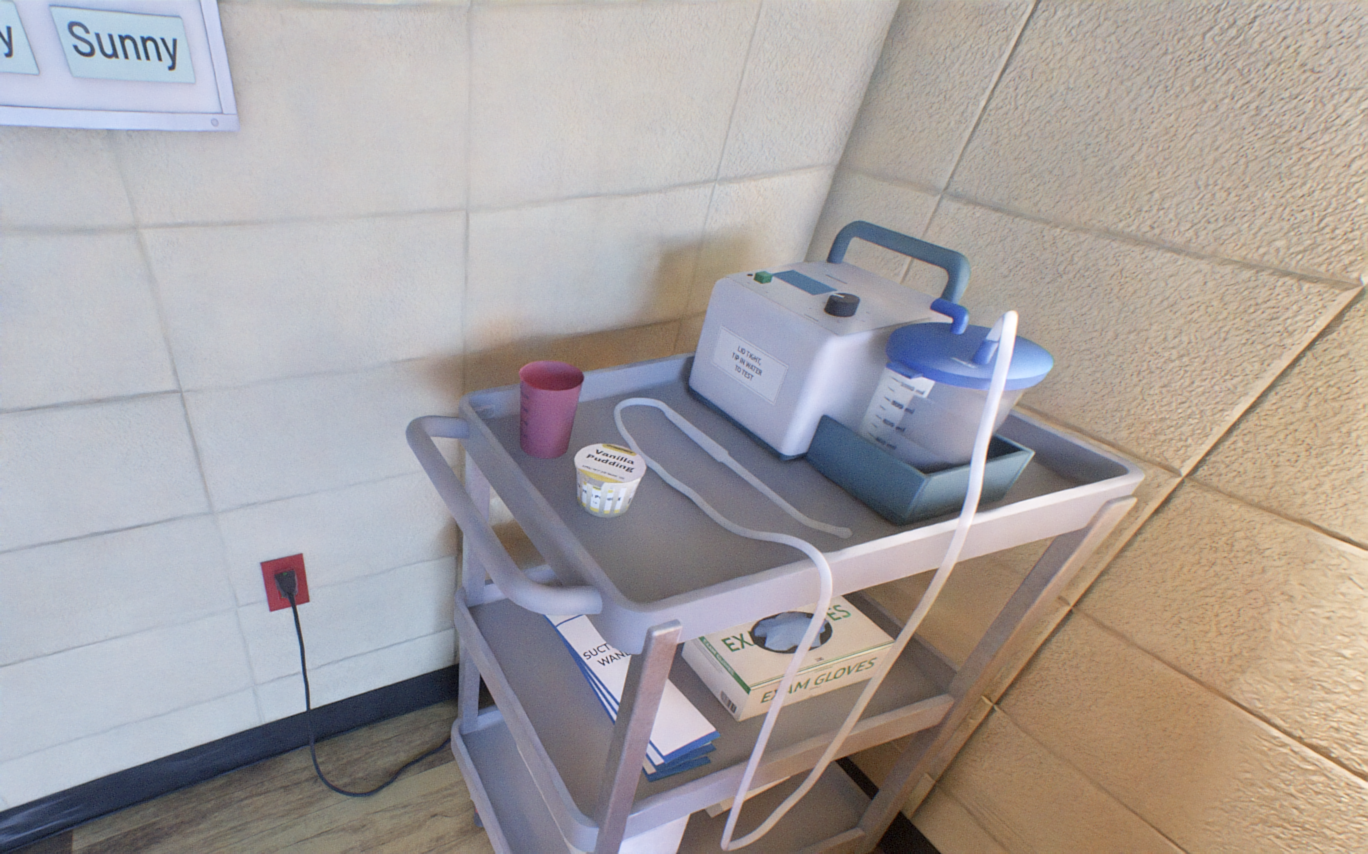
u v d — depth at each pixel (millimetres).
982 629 1138
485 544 670
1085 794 1077
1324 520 823
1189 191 855
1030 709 1108
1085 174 925
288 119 858
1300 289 804
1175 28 851
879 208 1146
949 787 1259
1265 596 870
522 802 1254
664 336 1259
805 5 1029
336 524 1220
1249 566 874
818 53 1075
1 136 781
